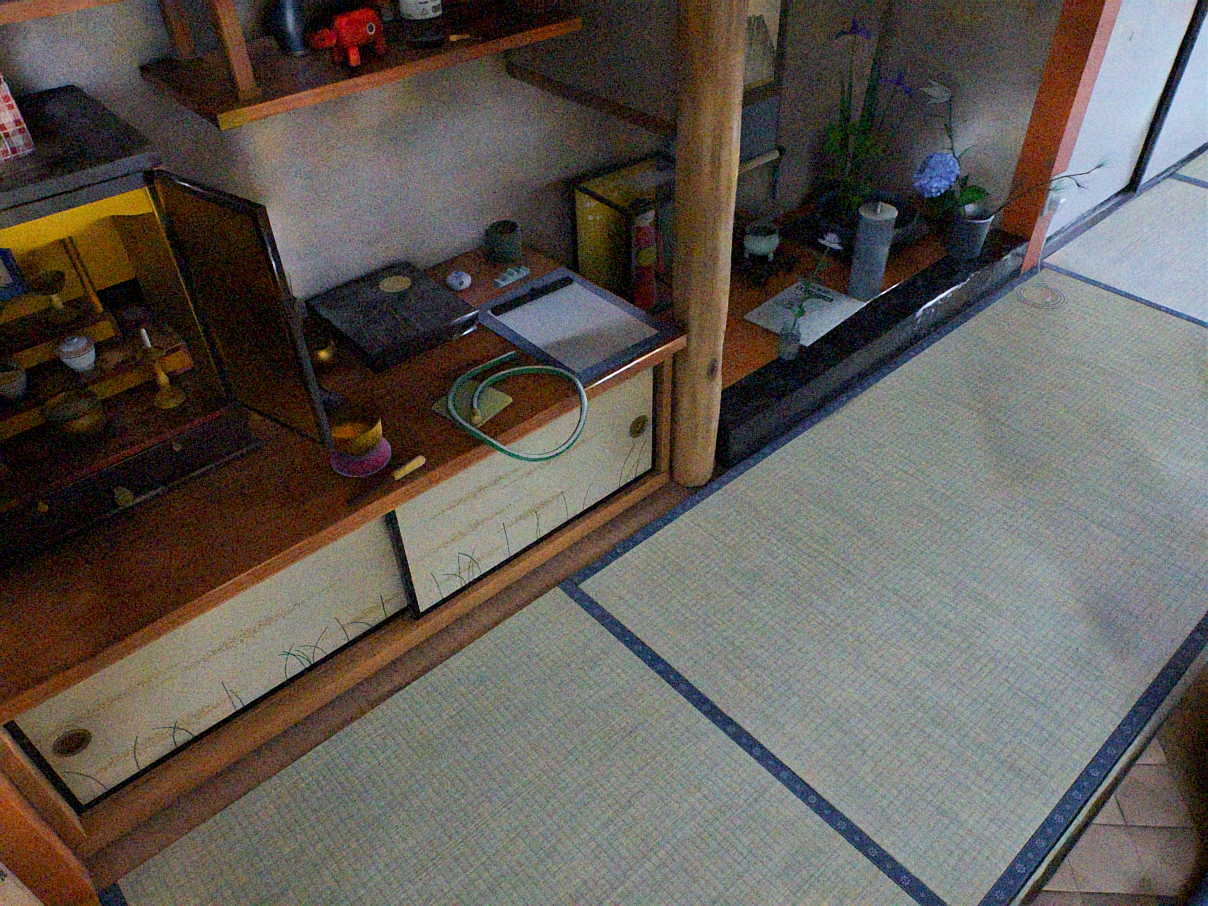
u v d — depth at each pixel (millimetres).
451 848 1433
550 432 1728
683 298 1753
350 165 1759
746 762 1536
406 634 1706
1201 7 2767
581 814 1471
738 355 2244
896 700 1623
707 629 1752
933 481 2059
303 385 1291
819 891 1371
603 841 1437
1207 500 1994
